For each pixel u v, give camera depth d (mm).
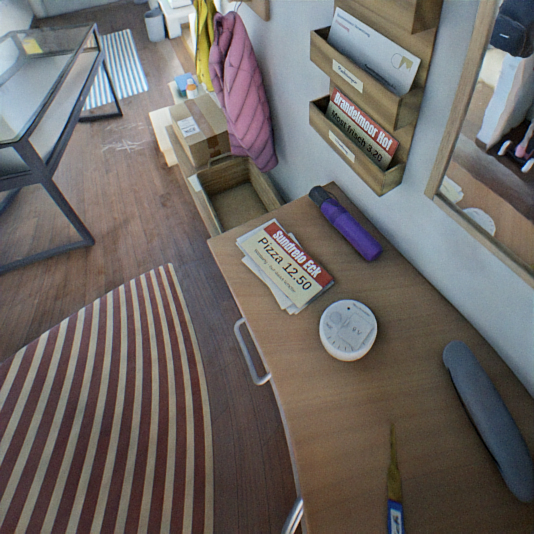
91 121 2147
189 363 1104
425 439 481
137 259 1405
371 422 488
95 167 1822
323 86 859
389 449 470
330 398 506
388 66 606
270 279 675
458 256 608
